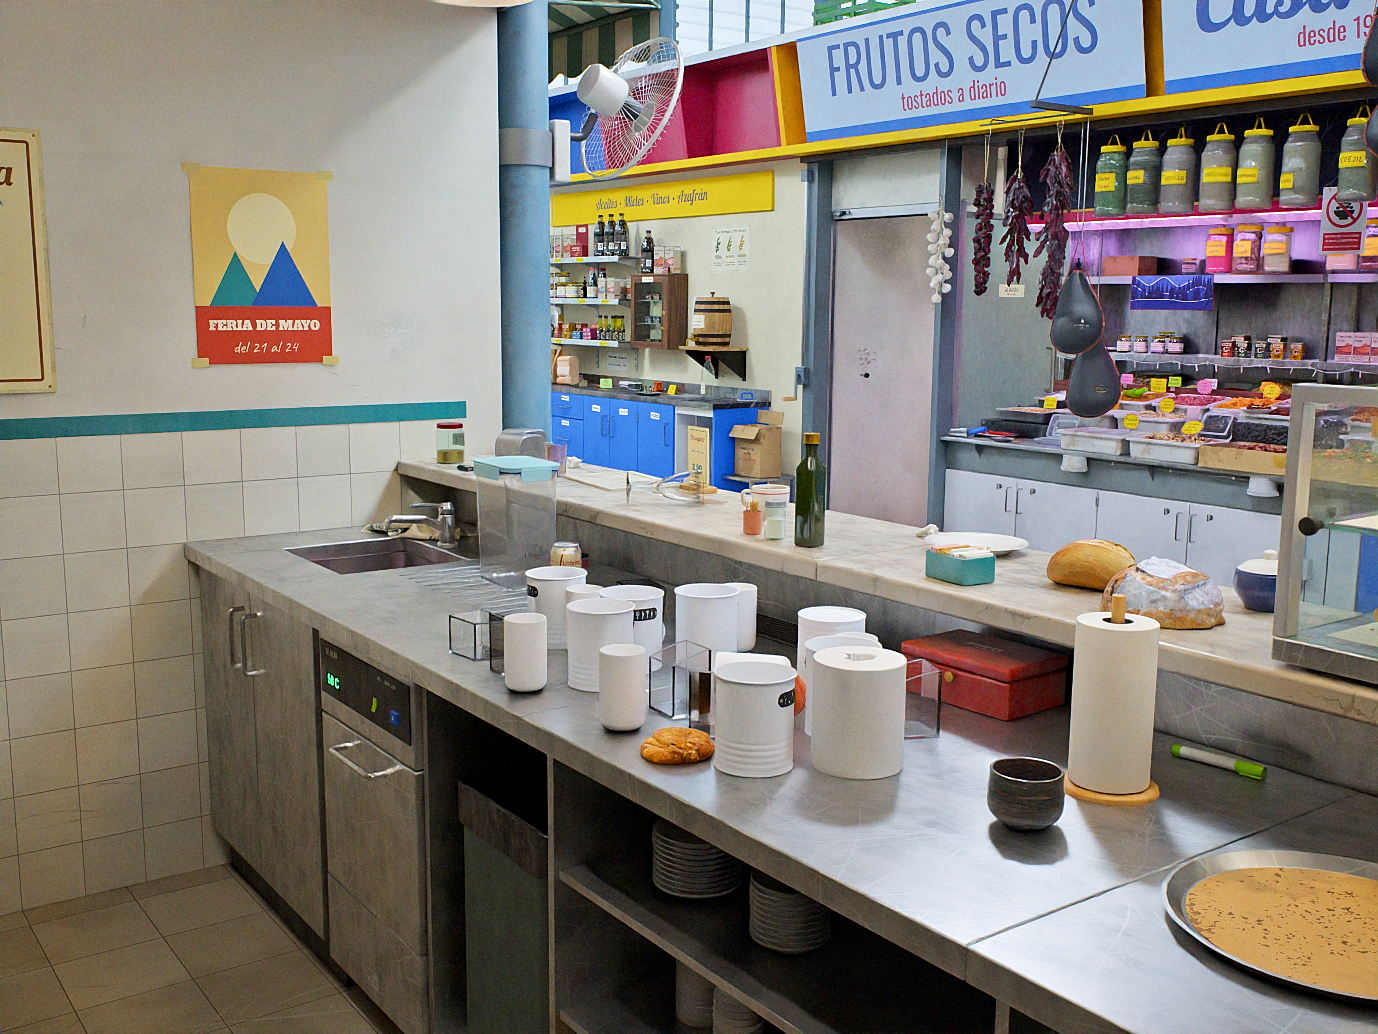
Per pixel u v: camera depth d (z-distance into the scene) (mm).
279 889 3221
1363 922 1403
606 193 9993
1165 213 6796
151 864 3590
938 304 7446
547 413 4089
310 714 2940
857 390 8708
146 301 3396
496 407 4011
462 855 2577
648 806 1810
